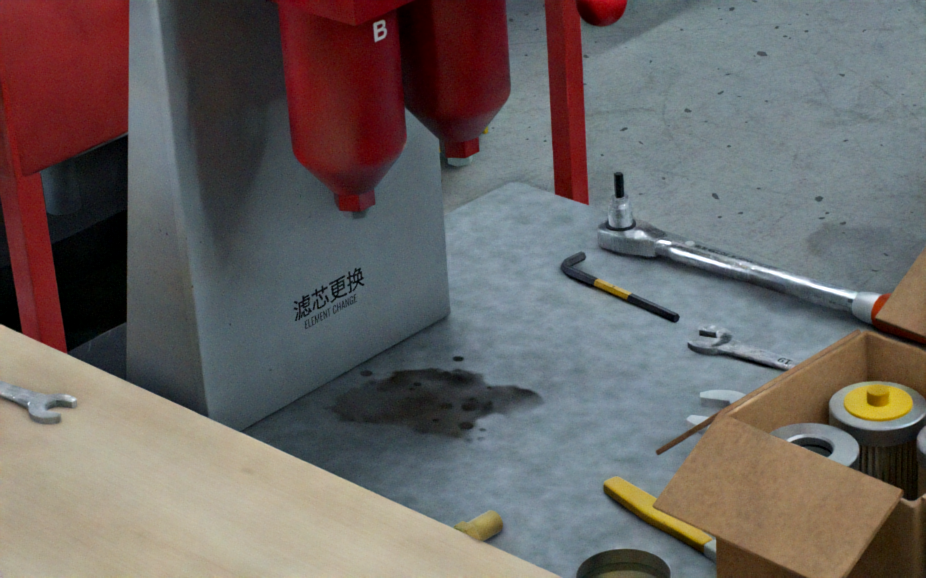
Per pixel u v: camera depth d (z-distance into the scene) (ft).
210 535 6.011
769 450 5.611
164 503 6.151
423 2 6.739
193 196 6.896
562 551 6.627
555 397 7.333
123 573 5.893
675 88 15.255
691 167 14.262
